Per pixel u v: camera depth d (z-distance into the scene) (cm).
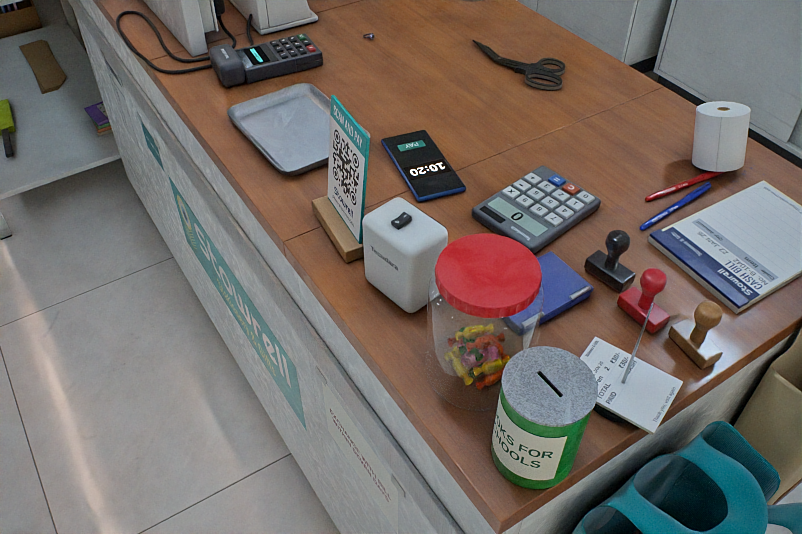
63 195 237.8
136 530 154.7
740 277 83.8
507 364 62.0
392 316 80.8
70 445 169.7
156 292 206.0
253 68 115.2
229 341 173.3
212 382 183.4
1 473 164.1
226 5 138.1
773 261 85.8
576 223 91.6
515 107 111.8
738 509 68.6
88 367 186.6
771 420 84.8
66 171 221.2
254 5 125.1
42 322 197.6
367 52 124.3
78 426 173.6
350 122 79.4
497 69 120.2
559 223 89.4
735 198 94.4
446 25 131.8
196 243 157.5
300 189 97.1
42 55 273.2
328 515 157.7
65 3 287.9
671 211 93.0
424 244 74.3
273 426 174.1
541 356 62.6
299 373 117.7
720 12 246.7
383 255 77.5
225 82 114.5
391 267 77.4
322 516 157.5
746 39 242.2
